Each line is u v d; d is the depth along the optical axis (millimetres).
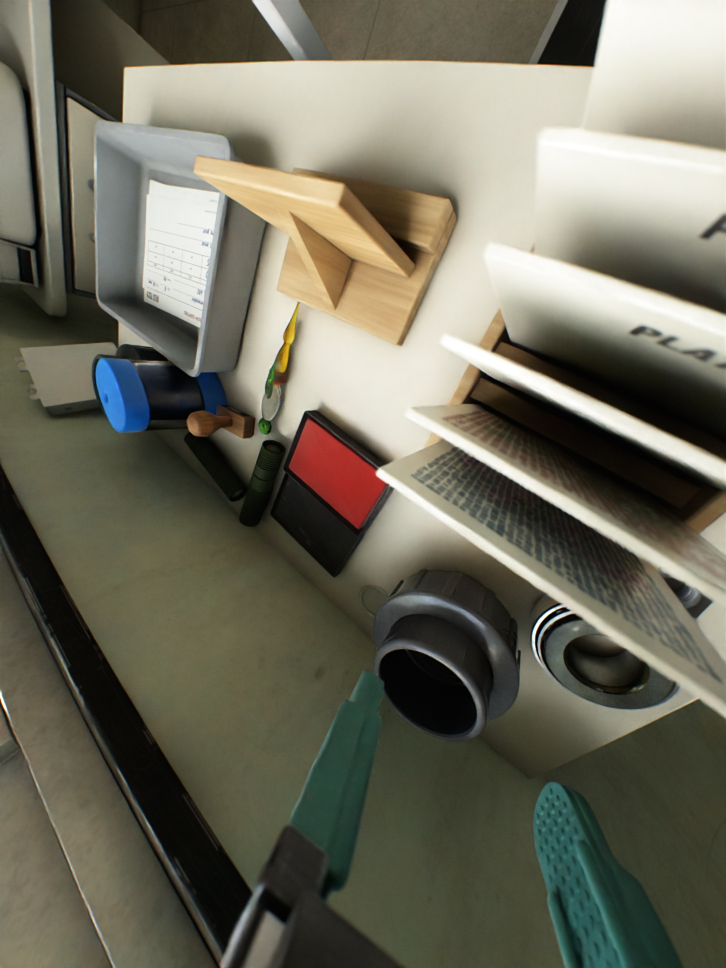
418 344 209
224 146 197
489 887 178
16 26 392
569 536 103
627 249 69
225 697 213
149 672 207
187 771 173
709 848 247
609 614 68
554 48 432
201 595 273
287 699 229
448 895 169
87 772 172
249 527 373
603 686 168
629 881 77
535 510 113
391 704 184
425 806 203
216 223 218
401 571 262
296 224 159
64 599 208
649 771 292
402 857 176
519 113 149
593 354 97
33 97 409
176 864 134
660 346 63
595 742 203
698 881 222
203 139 206
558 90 139
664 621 76
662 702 154
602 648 188
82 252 539
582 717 204
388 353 222
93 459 359
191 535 326
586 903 77
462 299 187
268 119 230
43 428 367
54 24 453
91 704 169
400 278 193
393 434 236
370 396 239
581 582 76
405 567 258
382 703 254
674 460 69
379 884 163
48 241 497
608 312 59
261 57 958
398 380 223
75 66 493
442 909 163
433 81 166
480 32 648
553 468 89
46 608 199
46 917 146
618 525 61
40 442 346
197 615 256
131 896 143
